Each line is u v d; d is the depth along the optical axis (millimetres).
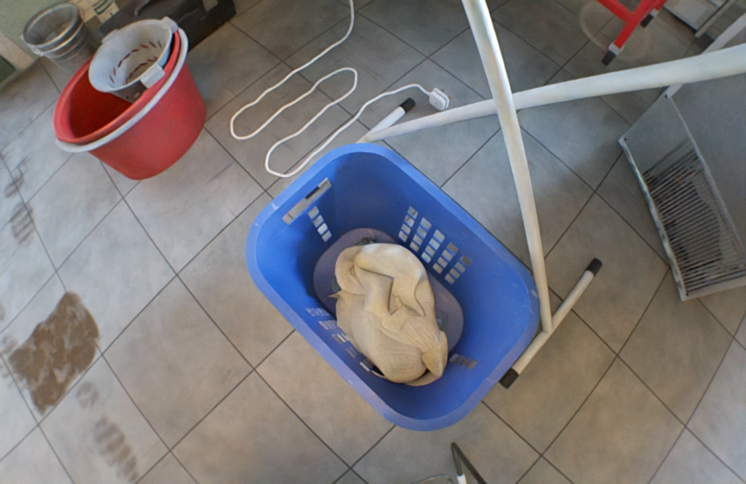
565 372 788
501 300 671
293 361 804
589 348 802
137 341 812
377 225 869
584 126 973
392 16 1091
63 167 957
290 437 756
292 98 998
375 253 763
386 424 765
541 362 797
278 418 768
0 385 767
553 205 904
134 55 796
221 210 906
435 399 619
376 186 745
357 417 769
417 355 699
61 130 697
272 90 1008
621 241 876
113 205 915
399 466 738
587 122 978
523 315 599
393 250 762
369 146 668
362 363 663
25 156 975
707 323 807
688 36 1112
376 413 772
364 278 728
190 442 747
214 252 875
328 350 570
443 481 726
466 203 906
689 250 758
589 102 999
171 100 792
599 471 716
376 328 709
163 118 799
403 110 957
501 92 394
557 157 943
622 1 1154
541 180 923
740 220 601
